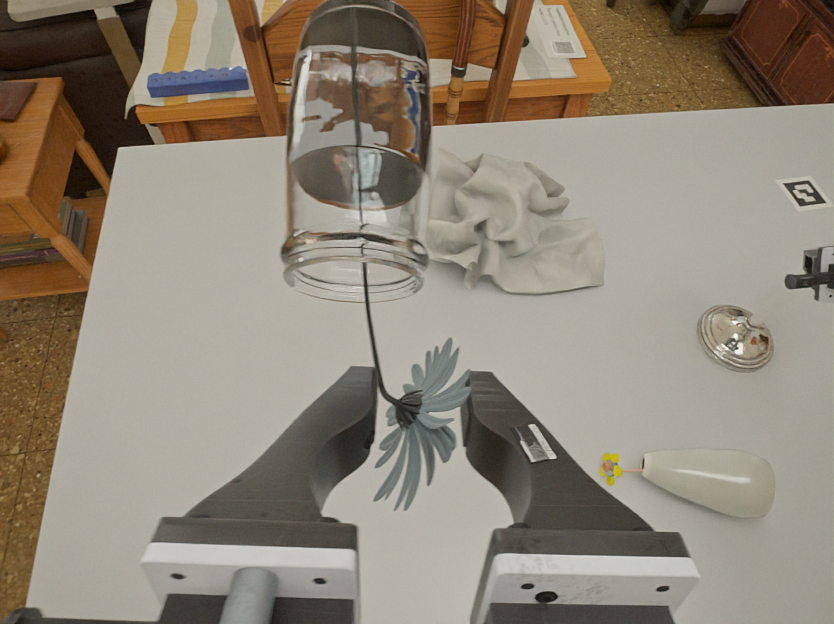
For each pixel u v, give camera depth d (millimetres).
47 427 1333
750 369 597
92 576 465
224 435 537
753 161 790
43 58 1235
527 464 139
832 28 1780
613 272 668
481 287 646
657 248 692
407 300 632
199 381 566
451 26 833
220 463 522
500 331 616
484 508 512
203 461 522
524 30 850
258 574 102
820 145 818
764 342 603
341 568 103
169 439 532
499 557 107
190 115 964
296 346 593
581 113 1139
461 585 476
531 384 583
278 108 923
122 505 497
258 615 96
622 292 653
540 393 578
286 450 139
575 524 124
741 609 476
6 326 1475
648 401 579
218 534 107
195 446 529
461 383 170
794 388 595
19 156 1059
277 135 968
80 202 1469
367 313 170
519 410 157
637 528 117
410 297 634
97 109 1399
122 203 688
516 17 824
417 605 466
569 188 741
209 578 105
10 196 1006
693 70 2264
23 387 1385
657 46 2345
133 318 601
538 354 602
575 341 614
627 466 540
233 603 97
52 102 1148
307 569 103
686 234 707
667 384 591
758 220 728
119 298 614
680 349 615
